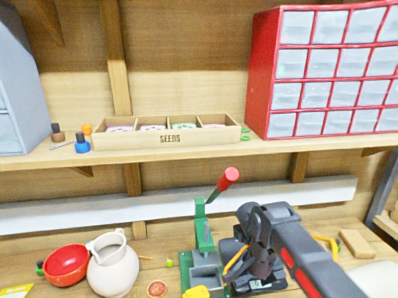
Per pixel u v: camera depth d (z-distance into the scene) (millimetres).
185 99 758
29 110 574
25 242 892
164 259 827
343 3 711
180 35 681
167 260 824
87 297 706
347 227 968
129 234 947
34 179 796
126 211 847
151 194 845
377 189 980
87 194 847
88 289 729
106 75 697
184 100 759
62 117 727
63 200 817
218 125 689
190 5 655
